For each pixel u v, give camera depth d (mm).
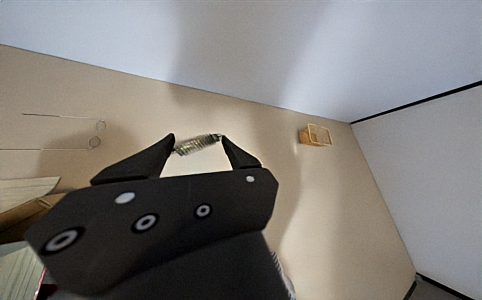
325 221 474
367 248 518
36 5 211
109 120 300
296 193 464
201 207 51
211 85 433
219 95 479
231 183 68
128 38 269
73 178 241
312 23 258
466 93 513
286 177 472
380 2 229
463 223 503
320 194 517
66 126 264
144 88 365
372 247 534
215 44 291
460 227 508
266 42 292
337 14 244
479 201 477
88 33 256
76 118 276
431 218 573
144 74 370
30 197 207
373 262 503
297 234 404
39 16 225
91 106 295
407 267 586
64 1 208
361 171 735
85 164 255
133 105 335
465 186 504
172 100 389
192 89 436
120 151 288
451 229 526
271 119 559
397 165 682
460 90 519
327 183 562
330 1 224
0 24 234
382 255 542
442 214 548
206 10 228
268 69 374
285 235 385
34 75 272
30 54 282
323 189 536
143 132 322
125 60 321
